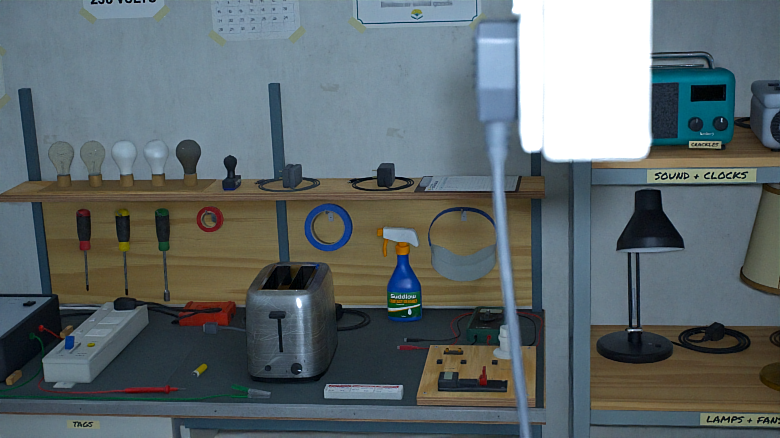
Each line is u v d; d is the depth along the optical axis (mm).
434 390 2248
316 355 2344
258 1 2666
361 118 2707
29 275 2922
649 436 2813
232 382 2375
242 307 2846
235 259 2802
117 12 2717
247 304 2339
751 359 2492
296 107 2721
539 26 481
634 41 473
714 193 2643
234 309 2781
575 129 485
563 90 481
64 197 2652
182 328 2712
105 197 2639
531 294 2726
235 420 2304
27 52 2773
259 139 2752
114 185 2705
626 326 2723
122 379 2414
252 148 2760
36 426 2341
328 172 2751
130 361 2515
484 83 557
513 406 2203
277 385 2350
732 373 2421
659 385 2374
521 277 2718
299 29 2670
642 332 2556
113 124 2791
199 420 2315
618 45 474
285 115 2729
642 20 470
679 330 2683
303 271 2516
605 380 2411
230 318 2736
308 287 2362
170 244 2814
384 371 2401
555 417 2833
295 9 2660
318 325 2341
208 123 2759
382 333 2625
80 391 2360
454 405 2218
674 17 2556
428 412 2205
